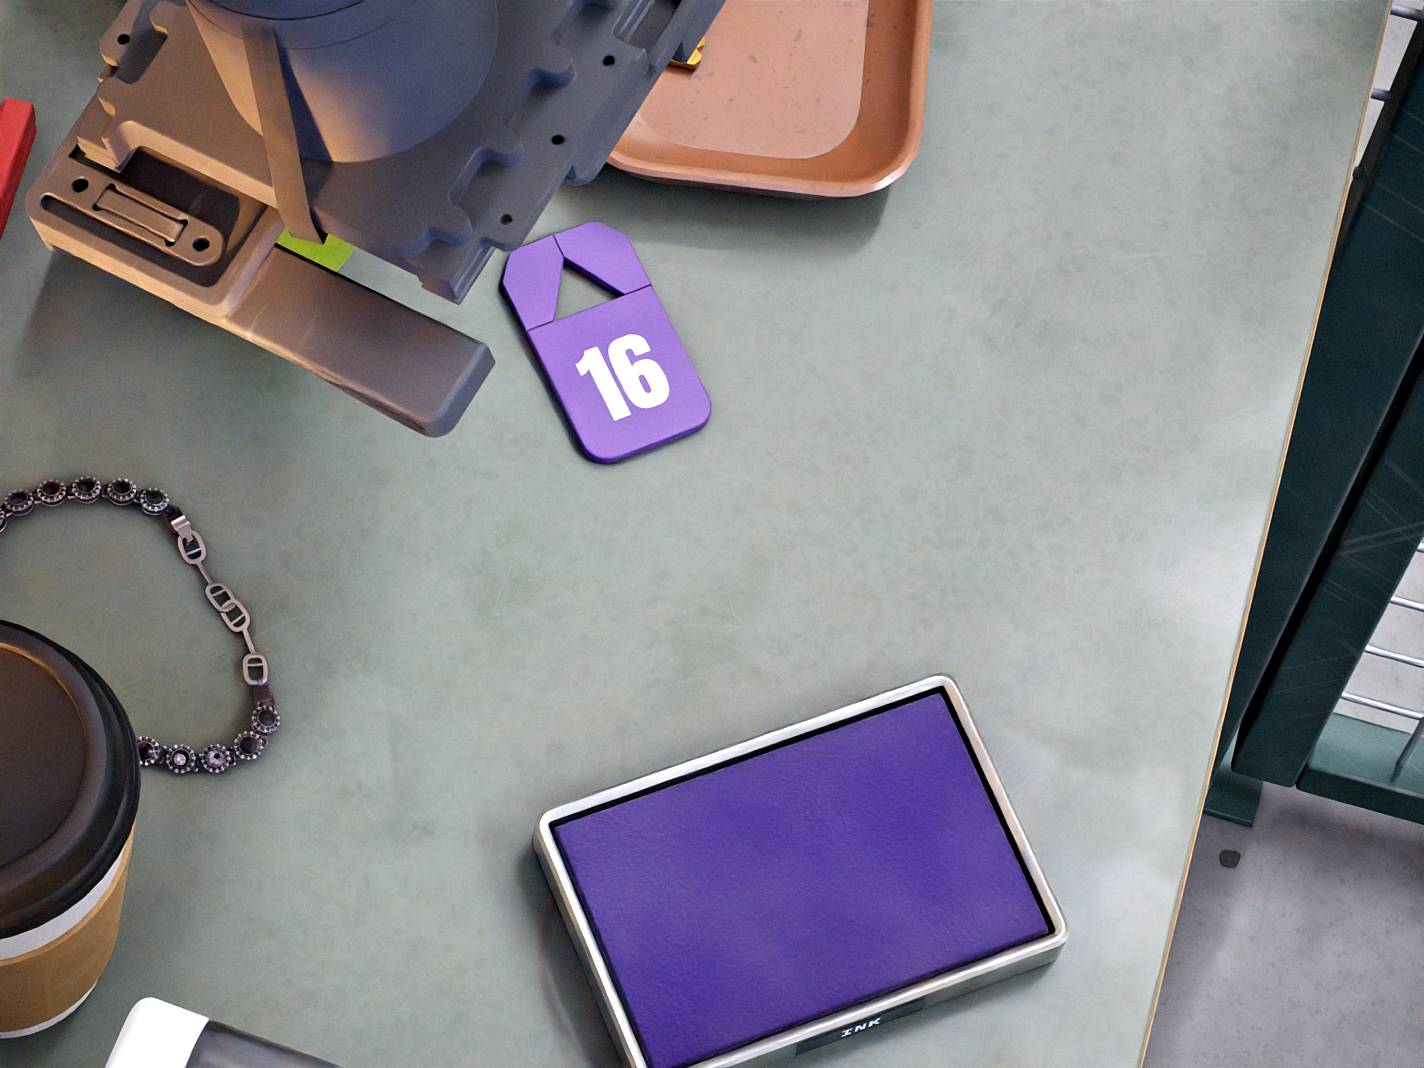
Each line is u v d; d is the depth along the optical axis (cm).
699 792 91.4
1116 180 100.2
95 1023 89.4
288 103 80.1
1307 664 175.9
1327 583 169.1
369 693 93.2
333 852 91.5
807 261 98.7
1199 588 95.7
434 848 91.7
